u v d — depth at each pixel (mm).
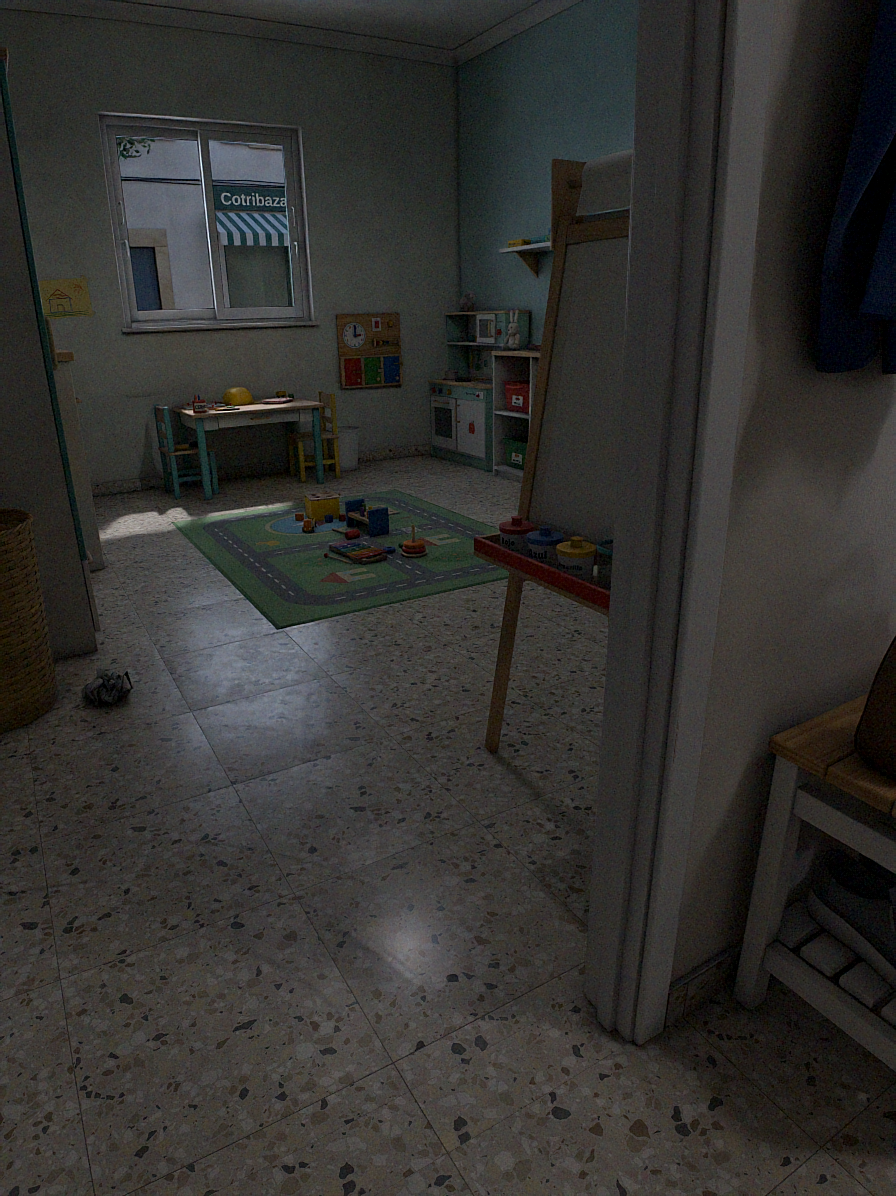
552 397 1536
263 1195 862
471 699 2038
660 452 772
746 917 1116
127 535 3709
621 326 1358
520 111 4485
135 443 4639
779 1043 1038
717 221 674
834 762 901
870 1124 917
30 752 1817
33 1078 1004
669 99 668
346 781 1686
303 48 4427
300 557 3277
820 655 998
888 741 847
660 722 868
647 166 721
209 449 4452
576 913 1293
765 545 864
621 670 911
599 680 2126
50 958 1209
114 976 1176
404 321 5303
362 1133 935
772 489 840
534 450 1585
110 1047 1053
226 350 4750
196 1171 888
